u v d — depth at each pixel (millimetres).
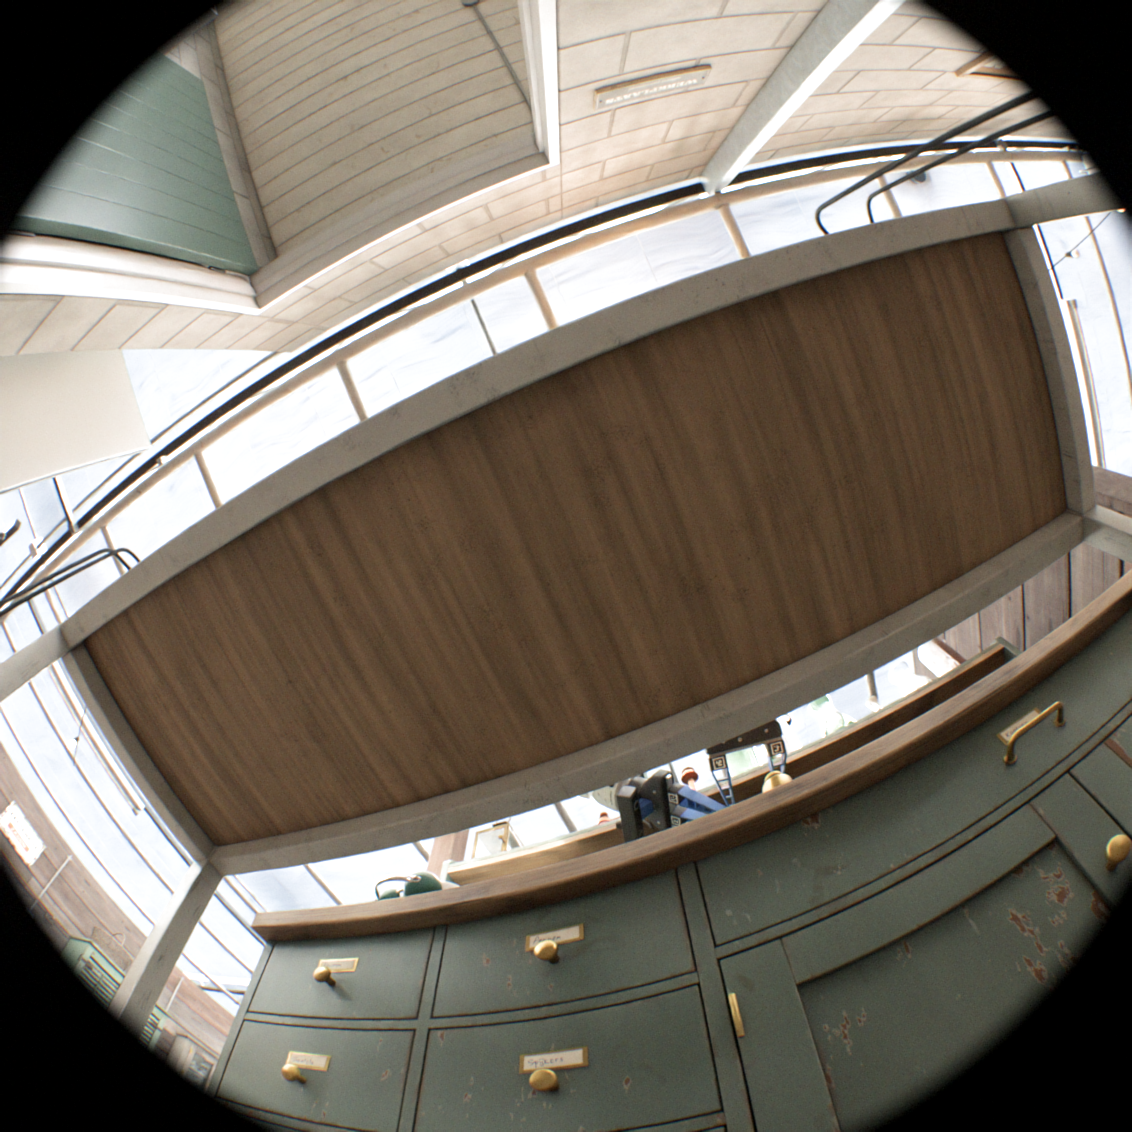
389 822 545
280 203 1970
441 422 435
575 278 2325
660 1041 371
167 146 1003
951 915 358
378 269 1764
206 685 533
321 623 513
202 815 588
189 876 540
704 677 532
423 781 562
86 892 2560
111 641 521
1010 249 407
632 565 501
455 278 2160
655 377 459
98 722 516
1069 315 2047
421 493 482
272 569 499
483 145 1943
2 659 2831
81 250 718
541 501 486
